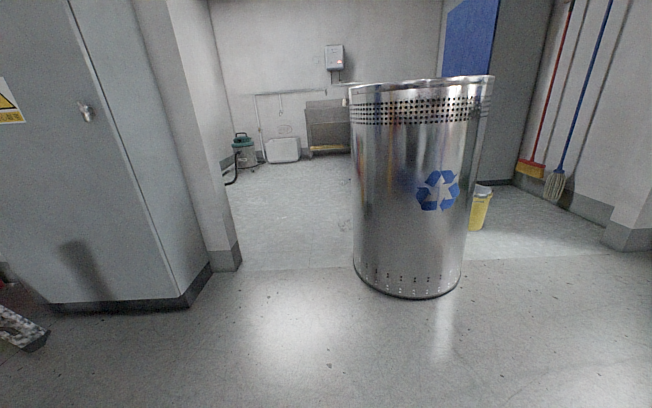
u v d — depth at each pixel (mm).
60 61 794
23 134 884
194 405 835
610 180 1659
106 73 860
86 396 885
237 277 1457
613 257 1407
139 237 1047
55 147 901
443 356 936
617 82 1587
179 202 1220
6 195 976
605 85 1657
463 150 944
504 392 811
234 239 1511
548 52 2071
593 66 1725
